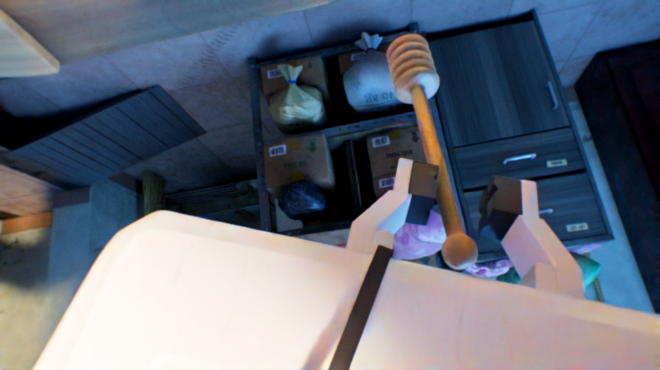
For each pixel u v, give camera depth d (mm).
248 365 97
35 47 357
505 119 1745
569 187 1625
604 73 2251
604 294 2244
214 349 99
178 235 117
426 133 169
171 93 2118
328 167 1665
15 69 374
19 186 2444
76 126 2062
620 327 104
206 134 2568
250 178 3348
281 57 1965
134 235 115
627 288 2236
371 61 1676
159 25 364
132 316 103
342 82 1908
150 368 97
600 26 2072
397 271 112
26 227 2887
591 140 2500
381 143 1754
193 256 113
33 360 2601
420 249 1515
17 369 2599
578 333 103
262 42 1850
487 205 145
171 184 3247
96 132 2158
